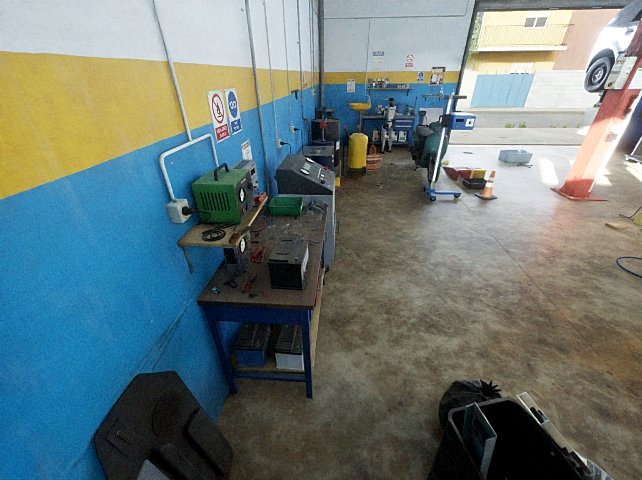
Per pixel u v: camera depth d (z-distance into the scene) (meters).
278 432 1.639
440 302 2.558
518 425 0.993
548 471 0.890
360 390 1.853
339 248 3.363
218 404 1.698
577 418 1.693
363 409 1.748
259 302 1.375
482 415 0.750
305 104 4.945
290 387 1.874
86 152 0.777
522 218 4.016
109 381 0.880
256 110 2.244
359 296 2.635
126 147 0.919
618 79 3.818
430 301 2.570
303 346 1.535
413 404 1.772
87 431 0.808
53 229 0.695
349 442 1.592
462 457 0.905
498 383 1.887
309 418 1.704
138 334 1.001
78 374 0.774
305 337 1.494
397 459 1.520
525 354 2.079
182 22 1.207
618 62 3.804
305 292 1.435
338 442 1.592
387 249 3.336
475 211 4.231
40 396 0.677
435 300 2.581
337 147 5.596
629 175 5.638
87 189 0.784
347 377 1.933
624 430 1.634
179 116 1.207
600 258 3.141
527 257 3.169
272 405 1.773
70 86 0.726
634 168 6.042
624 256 3.144
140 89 0.974
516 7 6.198
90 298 0.804
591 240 3.477
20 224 0.623
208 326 1.536
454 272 2.941
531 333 2.246
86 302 0.792
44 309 0.680
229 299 1.395
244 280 1.484
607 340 2.182
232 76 1.753
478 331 2.268
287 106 3.429
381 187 5.106
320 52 6.882
